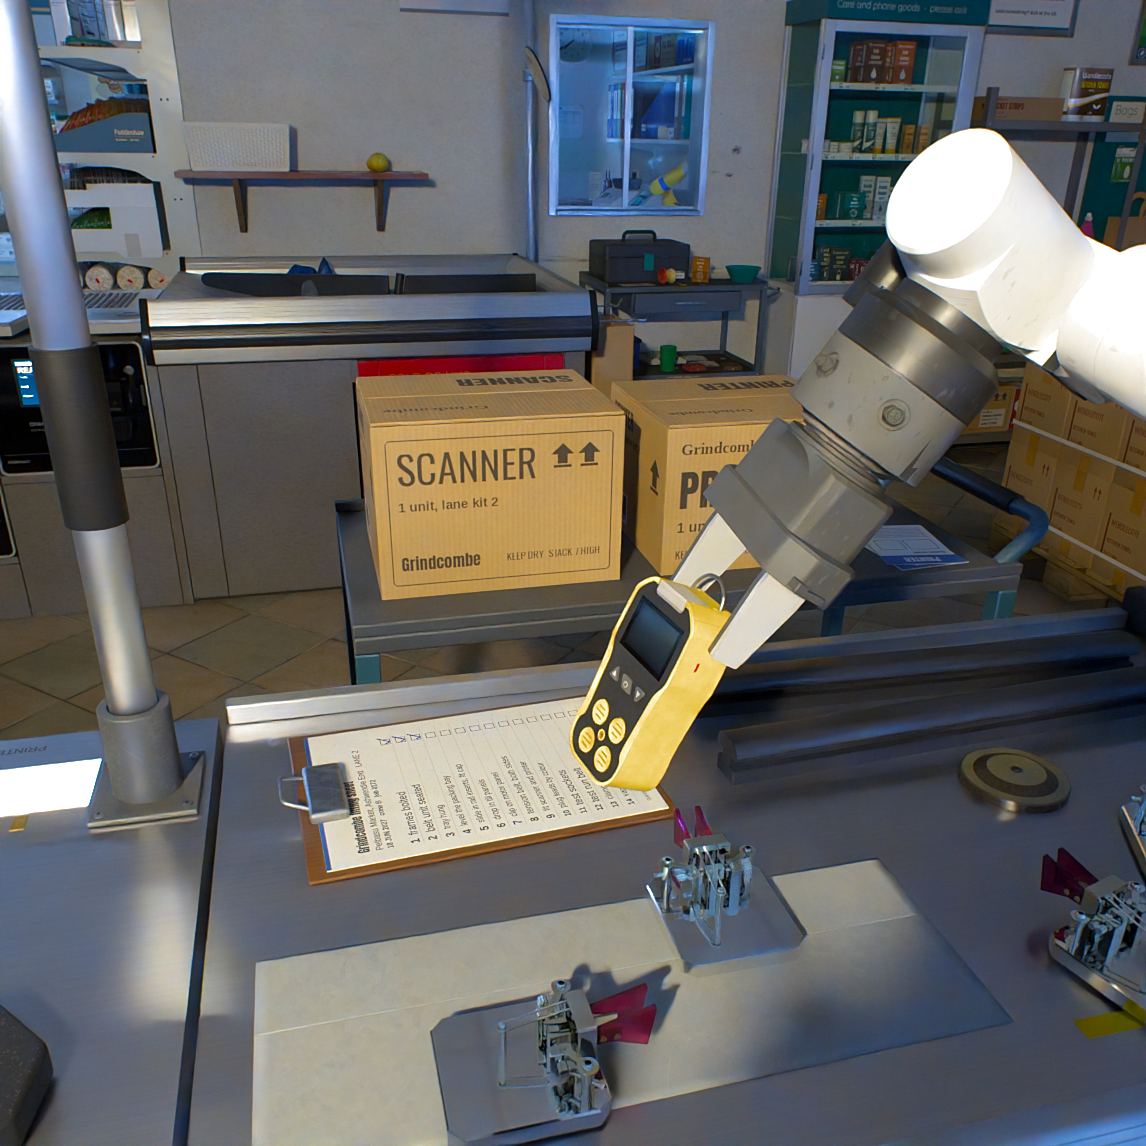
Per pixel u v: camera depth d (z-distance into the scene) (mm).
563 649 3091
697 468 1281
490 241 4344
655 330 4685
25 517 3097
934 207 496
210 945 757
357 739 1008
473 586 1271
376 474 1181
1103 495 3265
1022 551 1392
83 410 767
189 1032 703
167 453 3120
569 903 806
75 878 822
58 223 720
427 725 1034
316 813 880
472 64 4050
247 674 2918
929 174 504
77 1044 673
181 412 3083
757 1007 712
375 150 4090
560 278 3589
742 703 1072
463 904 802
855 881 836
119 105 3806
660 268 4252
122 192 3903
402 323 3086
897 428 529
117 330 2948
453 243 4310
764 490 578
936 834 896
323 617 3269
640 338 4683
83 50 3700
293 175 3820
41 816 936
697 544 630
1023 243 493
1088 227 4701
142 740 881
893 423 523
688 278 4409
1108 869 857
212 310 2961
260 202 4064
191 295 3493
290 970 735
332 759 975
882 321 525
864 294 553
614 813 906
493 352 3198
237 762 977
